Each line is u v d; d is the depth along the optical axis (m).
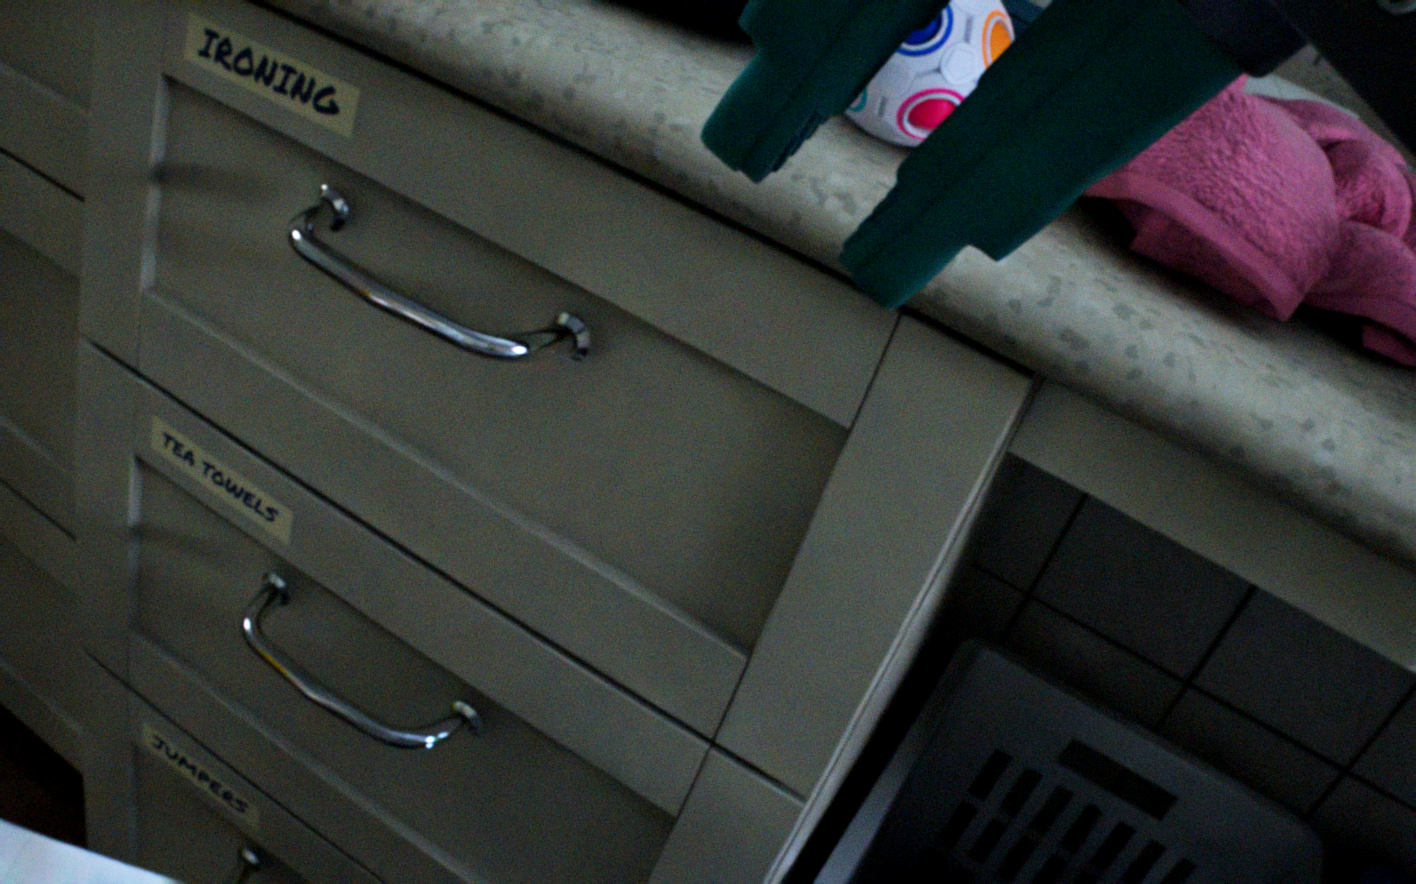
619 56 0.423
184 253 0.568
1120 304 0.365
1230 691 0.969
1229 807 0.909
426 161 0.472
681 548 0.497
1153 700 1.006
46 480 0.844
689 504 0.487
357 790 0.668
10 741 1.091
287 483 0.583
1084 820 1.082
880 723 0.909
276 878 0.753
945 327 0.408
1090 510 0.969
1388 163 0.452
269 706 0.678
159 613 0.696
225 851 0.771
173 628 0.695
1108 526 0.967
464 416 0.523
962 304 0.373
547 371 0.494
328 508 0.576
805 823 0.544
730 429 0.465
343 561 0.585
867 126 0.427
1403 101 0.087
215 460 0.601
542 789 0.594
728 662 0.499
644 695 0.527
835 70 0.136
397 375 0.532
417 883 0.665
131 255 0.575
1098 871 0.982
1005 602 1.036
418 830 0.657
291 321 0.551
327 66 0.476
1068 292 0.365
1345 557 0.389
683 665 0.510
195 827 0.778
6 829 0.310
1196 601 0.955
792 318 0.426
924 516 0.432
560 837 0.603
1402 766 0.922
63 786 1.072
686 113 0.399
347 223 0.502
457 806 0.632
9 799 1.039
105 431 0.640
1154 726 1.014
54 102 0.688
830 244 0.386
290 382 0.556
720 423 0.466
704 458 0.475
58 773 1.082
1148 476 0.411
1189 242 0.395
